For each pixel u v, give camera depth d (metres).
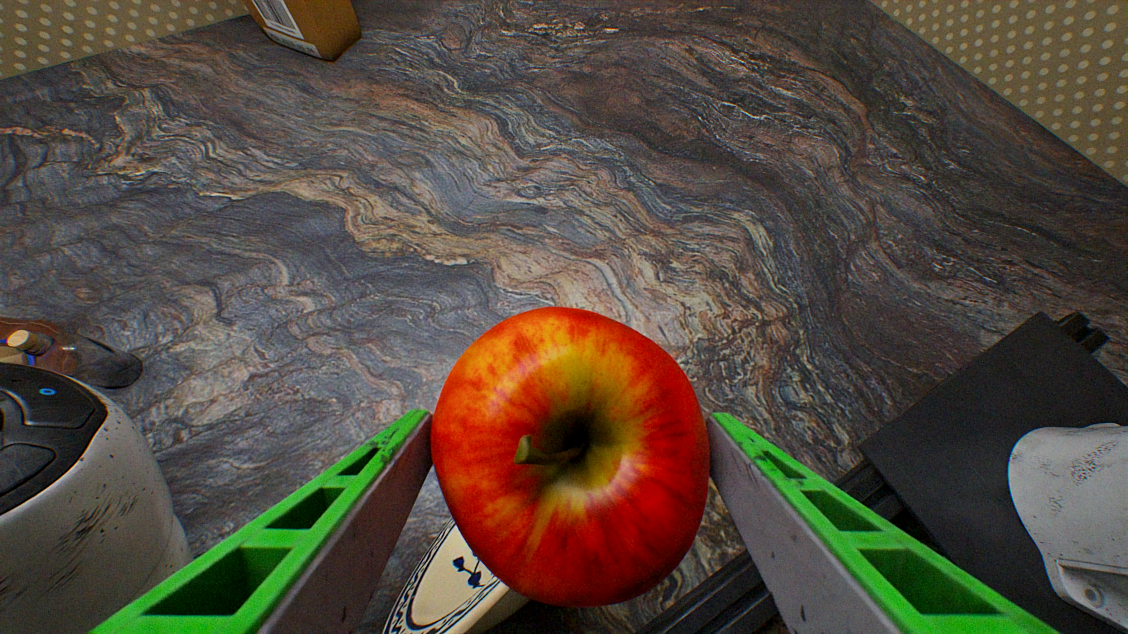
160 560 0.192
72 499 0.131
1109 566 0.332
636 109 0.656
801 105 0.674
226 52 0.675
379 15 0.728
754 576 0.365
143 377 0.456
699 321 0.509
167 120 0.610
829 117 0.665
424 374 0.469
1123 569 0.325
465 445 0.081
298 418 0.444
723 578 0.372
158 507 0.173
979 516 0.386
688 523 0.083
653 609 0.386
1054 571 0.364
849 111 0.672
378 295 0.507
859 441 0.456
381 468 0.075
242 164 0.582
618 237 0.555
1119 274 0.560
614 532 0.077
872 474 0.404
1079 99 0.628
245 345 0.475
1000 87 0.697
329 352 0.475
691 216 0.574
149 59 0.661
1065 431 0.398
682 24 0.750
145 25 0.664
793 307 0.521
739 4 0.781
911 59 0.733
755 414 0.464
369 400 0.455
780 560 0.069
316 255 0.527
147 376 0.457
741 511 0.084
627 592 0.082
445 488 0.087
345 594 0.061
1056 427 0.417
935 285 0.543
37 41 0.620
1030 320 0.473
